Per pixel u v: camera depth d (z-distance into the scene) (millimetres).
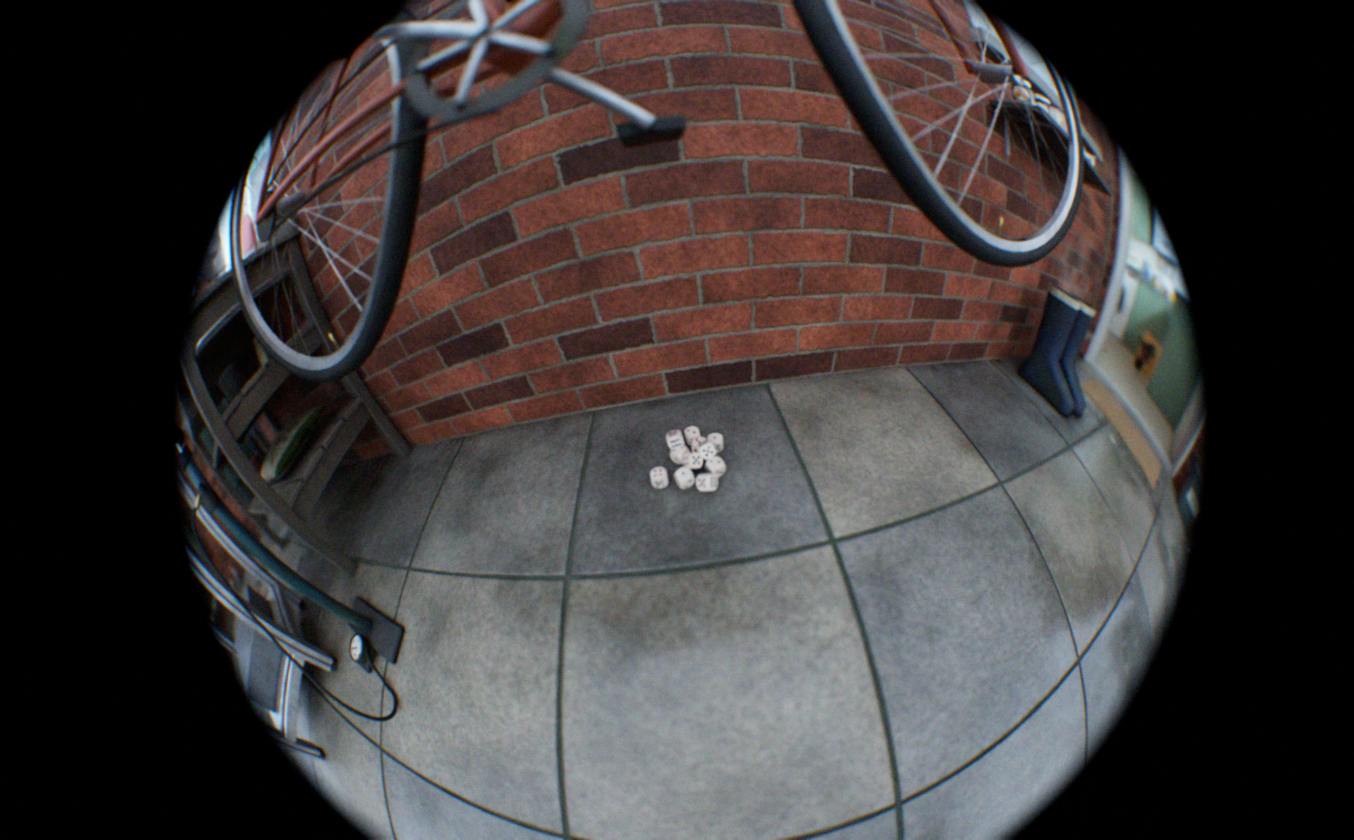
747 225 501
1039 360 559
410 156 134
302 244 240
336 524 568
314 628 286
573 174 400
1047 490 381
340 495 671
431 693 281
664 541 493
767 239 522
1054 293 415
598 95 181
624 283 566
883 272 567
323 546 362
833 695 281
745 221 496
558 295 563
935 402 634
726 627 379
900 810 116
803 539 460
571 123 328
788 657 334
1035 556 305
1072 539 280
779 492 532
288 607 217
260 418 496
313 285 337
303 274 281
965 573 345
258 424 460
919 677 261
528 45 77
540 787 199
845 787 176
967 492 446
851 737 231
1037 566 291
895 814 112
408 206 175
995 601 290
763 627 371
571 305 583
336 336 468
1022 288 544
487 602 424
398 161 129
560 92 277
